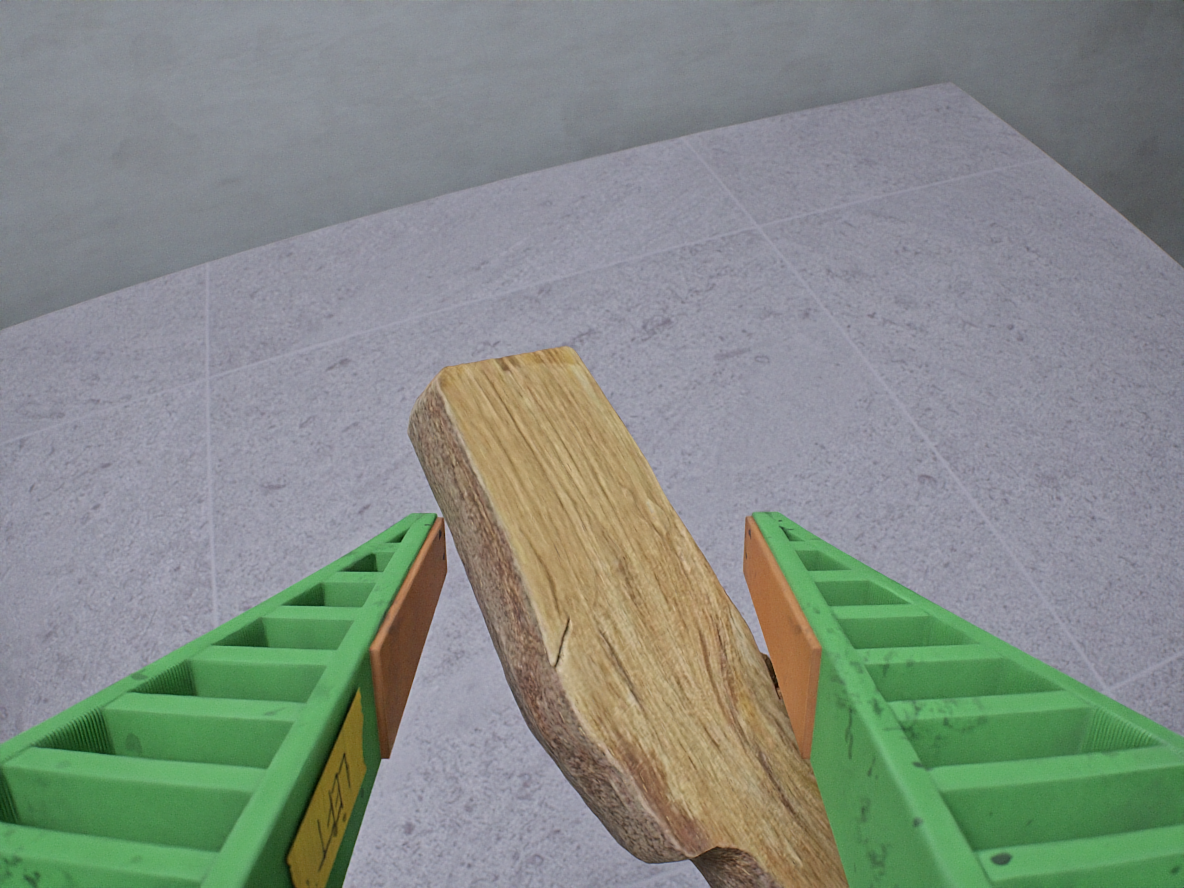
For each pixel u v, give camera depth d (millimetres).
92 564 405
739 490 397
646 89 624
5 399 496
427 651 358
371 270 536
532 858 298
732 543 379
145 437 460
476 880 294
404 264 537
